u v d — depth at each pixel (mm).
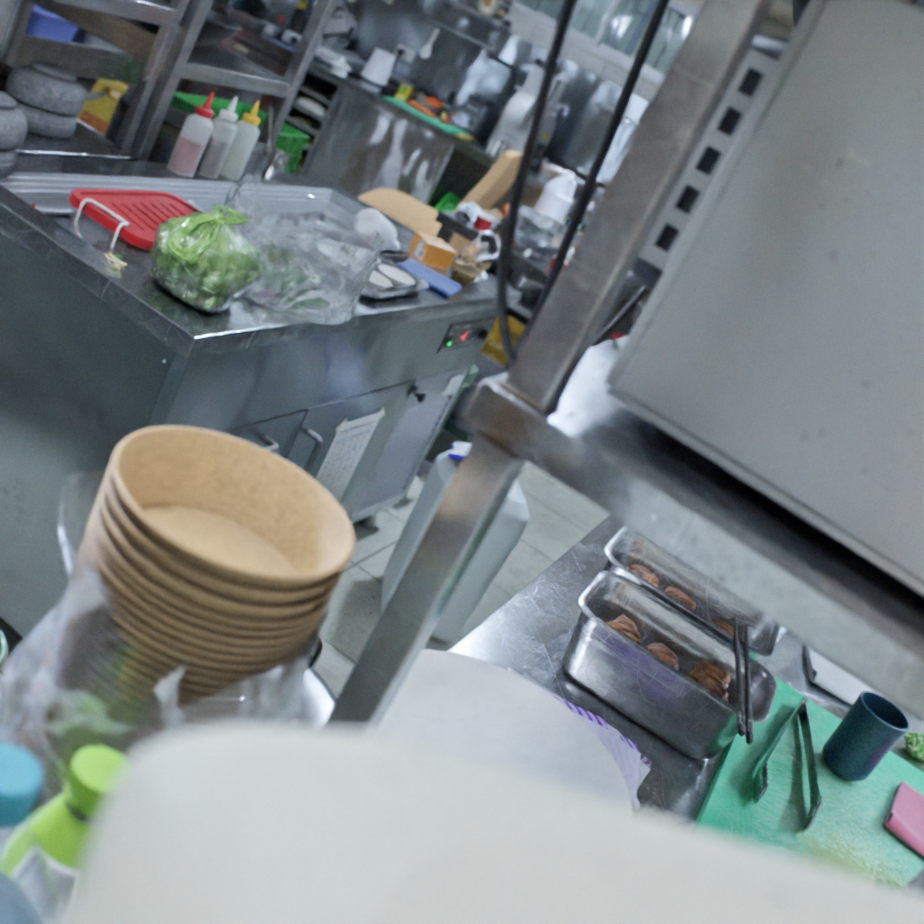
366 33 6600
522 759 933
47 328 1829
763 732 1338
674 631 1346
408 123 5887
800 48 589
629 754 1177
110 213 1995
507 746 941
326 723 726
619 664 1240
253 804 192
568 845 211
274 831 187
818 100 590
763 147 608
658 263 679
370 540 3228
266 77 2844
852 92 581
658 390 659
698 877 220
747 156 612
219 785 198
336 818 195
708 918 208
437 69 6454
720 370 641
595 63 6069
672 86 562
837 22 577
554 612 1424
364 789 207
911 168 575
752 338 630
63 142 2339
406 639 688
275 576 563
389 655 695
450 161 5867
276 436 2245
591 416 665
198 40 2678
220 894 170
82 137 2447
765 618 1477
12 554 1962
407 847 192
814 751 1352
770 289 621
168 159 2814
